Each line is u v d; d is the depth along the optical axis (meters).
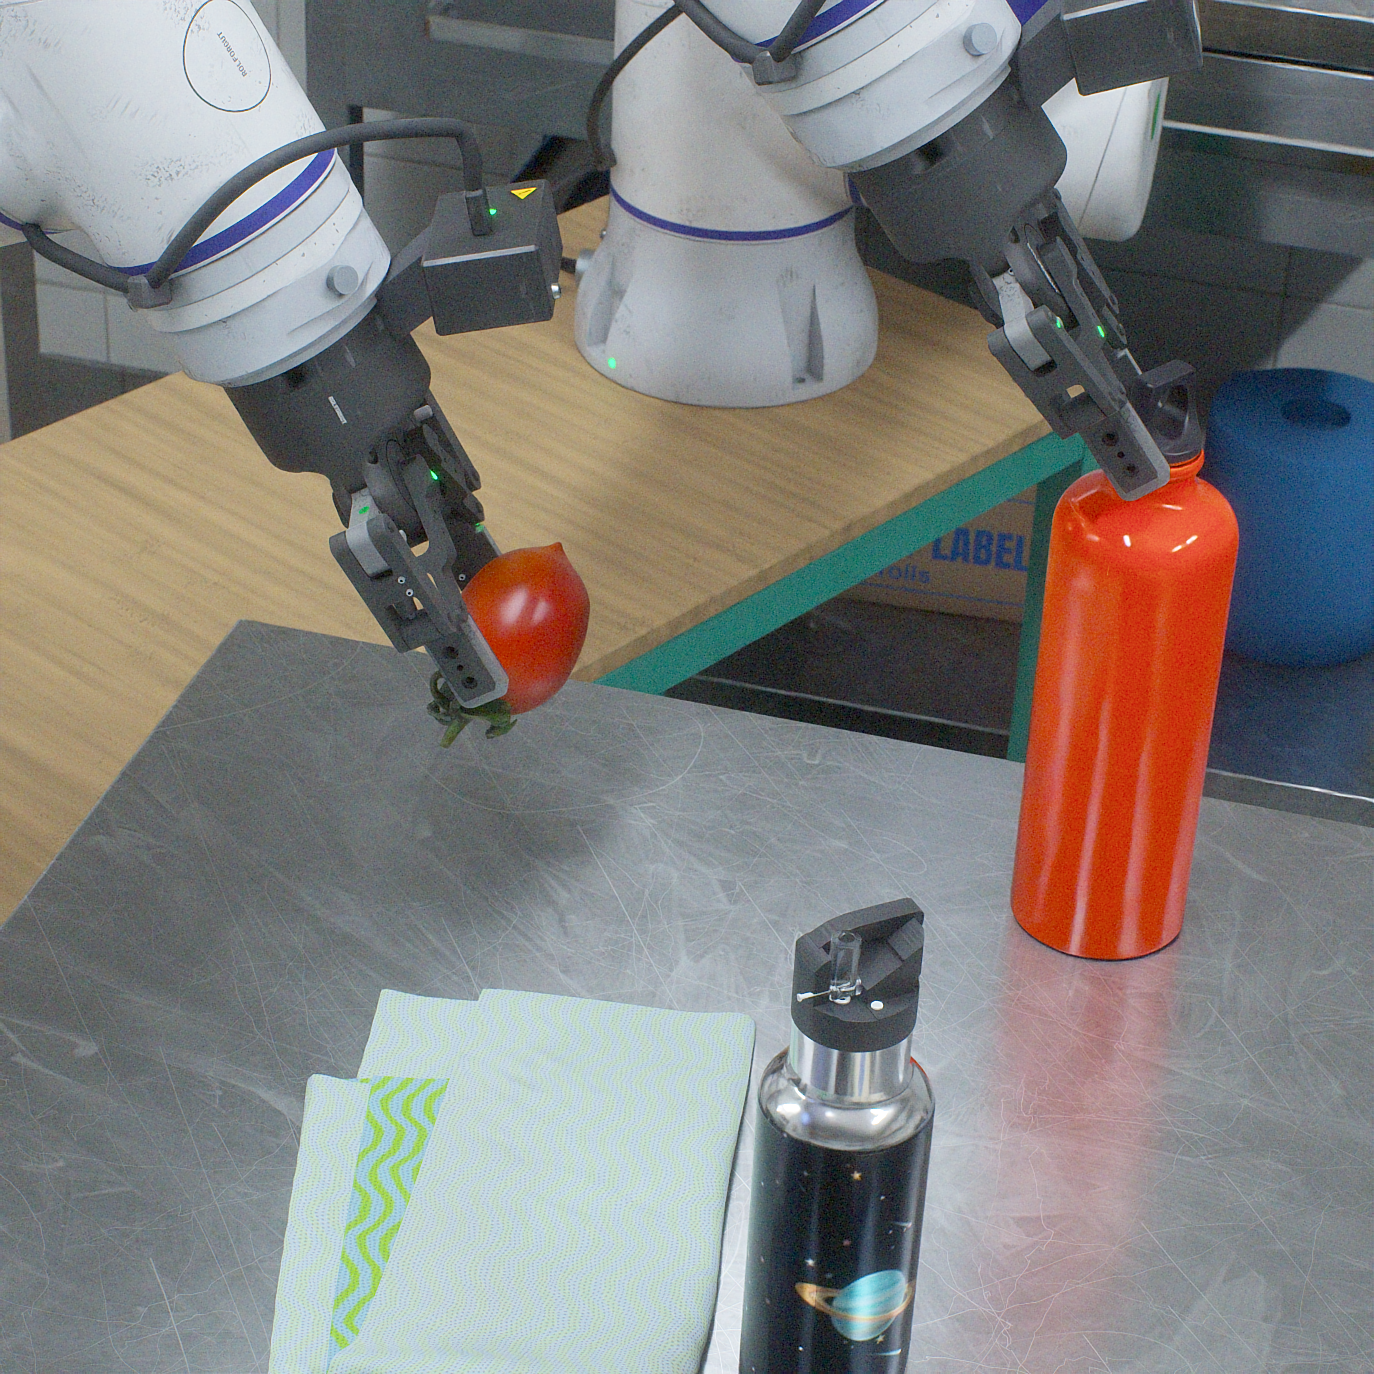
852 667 2.876
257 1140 1.304
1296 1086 1.358
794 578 2.012
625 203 2.135
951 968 1.416
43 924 1.416
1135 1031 1.384
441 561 1.352
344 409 1.319
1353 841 1.507
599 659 1.890
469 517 1.421
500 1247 1.245
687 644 1.954
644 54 2.068
